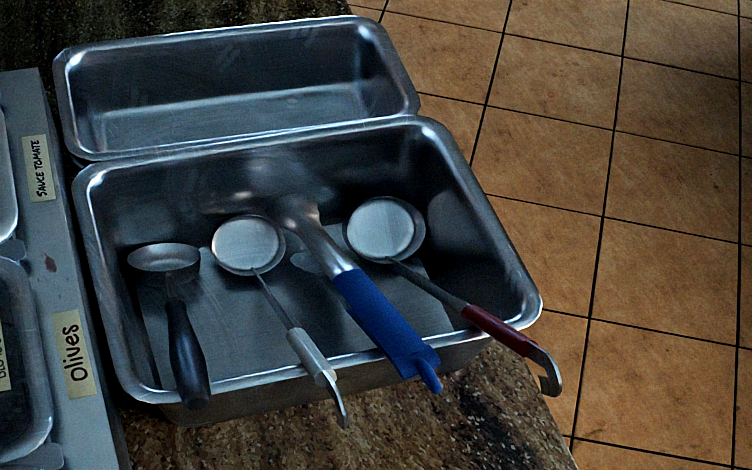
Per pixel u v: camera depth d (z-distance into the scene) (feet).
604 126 7.501
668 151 7.406
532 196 6.991
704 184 7.233
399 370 2.177
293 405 2.728
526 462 2.743
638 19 8.360
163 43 3.112
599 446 5.829
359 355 2.368
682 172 7.286
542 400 2.871
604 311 6.439
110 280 2.447
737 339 6.412
